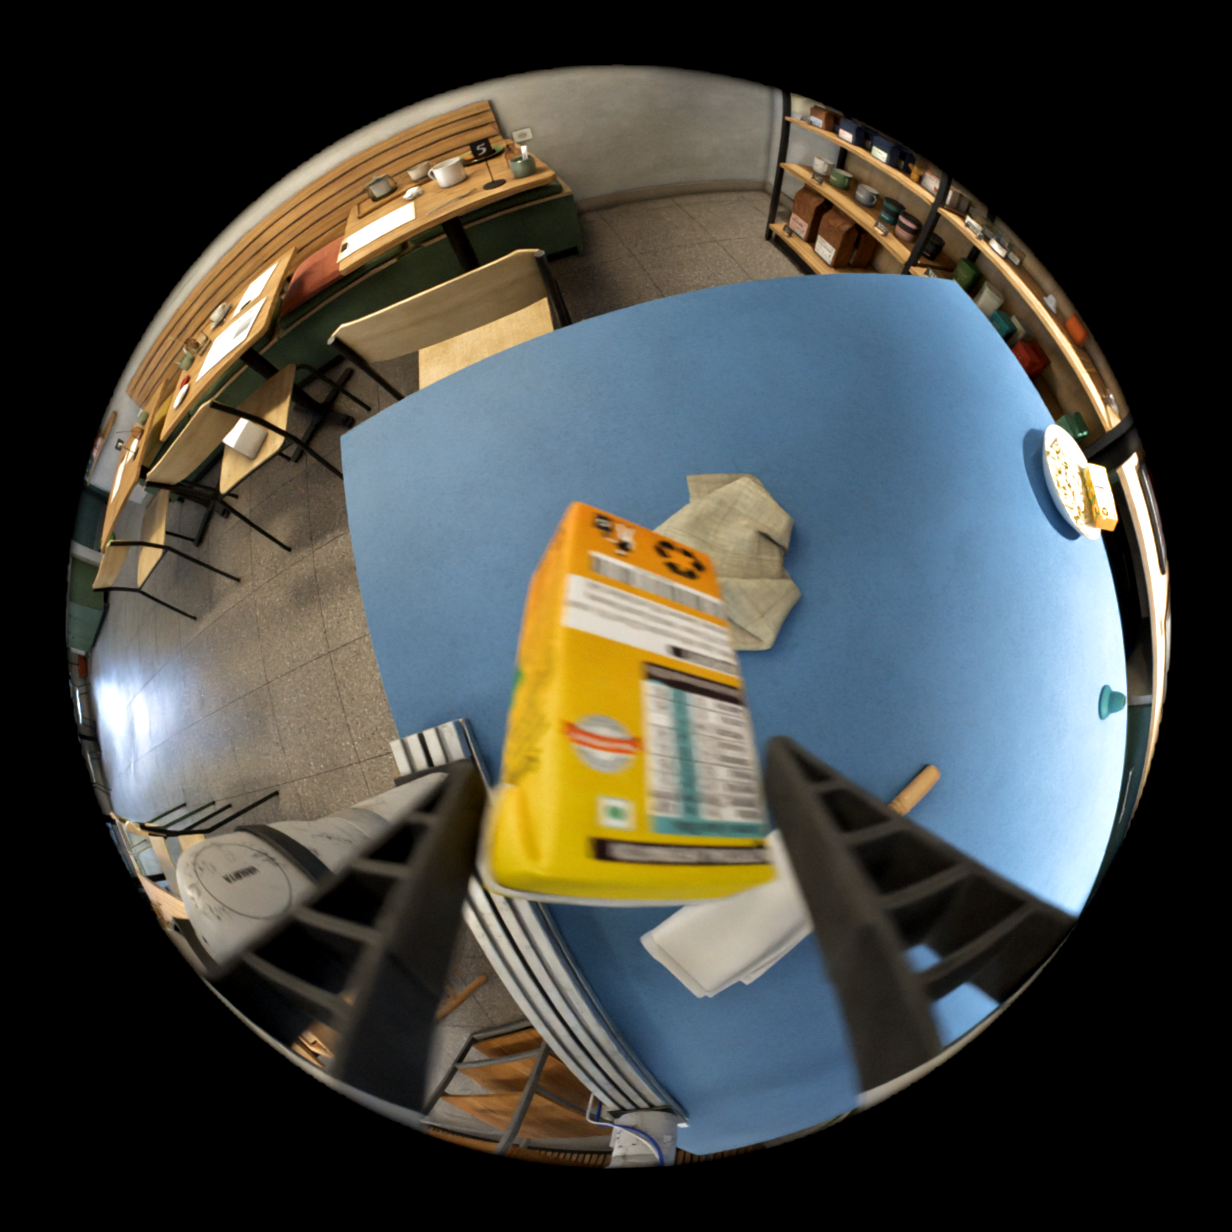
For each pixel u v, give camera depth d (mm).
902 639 429
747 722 104
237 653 1386
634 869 68
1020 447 437
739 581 421
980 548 430
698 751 91
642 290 1408
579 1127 601
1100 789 345
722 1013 388
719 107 802
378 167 756
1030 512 426
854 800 66
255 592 1406
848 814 68
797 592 429
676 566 131
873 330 477
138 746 1442
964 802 395
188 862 102
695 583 131
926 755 410
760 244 1410
